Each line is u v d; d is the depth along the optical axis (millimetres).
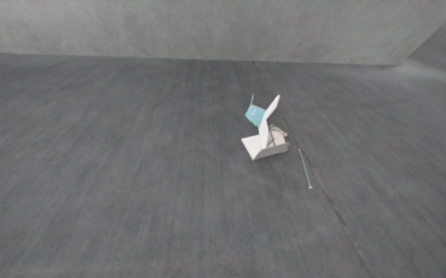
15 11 617
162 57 791
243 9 640
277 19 673
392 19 690
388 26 713
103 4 609
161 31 694
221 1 616
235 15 656
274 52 792
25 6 605
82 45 730
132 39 717
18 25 656
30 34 685
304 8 645
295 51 792
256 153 371
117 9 624
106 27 674
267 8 640
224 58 808
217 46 757
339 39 752
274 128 424
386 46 789
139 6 619
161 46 747
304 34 727
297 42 756
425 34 748
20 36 690
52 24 657
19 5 602
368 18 683
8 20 640
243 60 821
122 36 705
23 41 706
